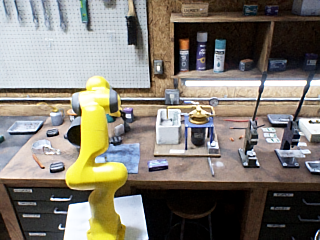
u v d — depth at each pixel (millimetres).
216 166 1595
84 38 1899
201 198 1764
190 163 1625
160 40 1910
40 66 2005
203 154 1671
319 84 1815
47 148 1759
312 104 2075
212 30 1864
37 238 1799
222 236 2255
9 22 1873
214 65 1741
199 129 1683
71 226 1377
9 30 1898
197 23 1848
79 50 1938
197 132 1694
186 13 1611
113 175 1149
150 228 2341
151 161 1598
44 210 1680
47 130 2001
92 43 1912
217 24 1845
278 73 1717
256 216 1612
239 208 2223
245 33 1863
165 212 2493
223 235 2263
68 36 1897
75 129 1771
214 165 1604
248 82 1830
